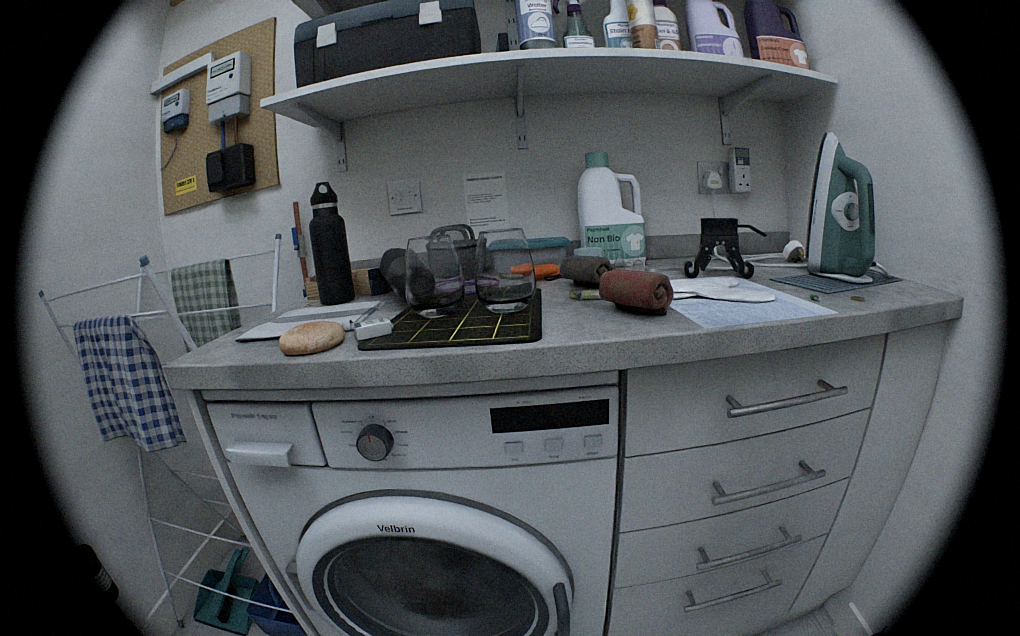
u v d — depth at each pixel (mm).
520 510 520
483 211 986
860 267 528
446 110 927
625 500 514
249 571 1012
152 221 951
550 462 497
